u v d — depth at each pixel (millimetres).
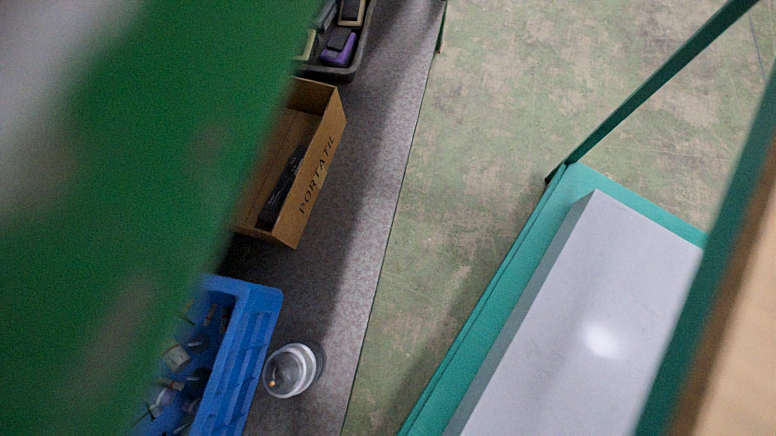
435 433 619
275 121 817
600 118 1054
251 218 723
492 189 966
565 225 729
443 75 1127
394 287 865
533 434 533
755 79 1105
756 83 1099
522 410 546
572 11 1234
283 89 119
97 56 55
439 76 1126
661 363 167
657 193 955
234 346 506
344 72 790
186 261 87
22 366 53
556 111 1066
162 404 561
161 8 65
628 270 629
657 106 1069
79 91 53
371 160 779
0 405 51
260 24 97
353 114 828
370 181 758
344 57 835
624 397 551
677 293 612
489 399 552
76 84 53
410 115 825
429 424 625
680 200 946
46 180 51
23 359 53
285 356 516
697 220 923
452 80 1119
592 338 585
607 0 1253
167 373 600
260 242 707
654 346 579
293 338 635
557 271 630
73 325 60
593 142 740
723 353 140
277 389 499
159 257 77
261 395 600
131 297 72
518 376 564
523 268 732
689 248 644
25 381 54
